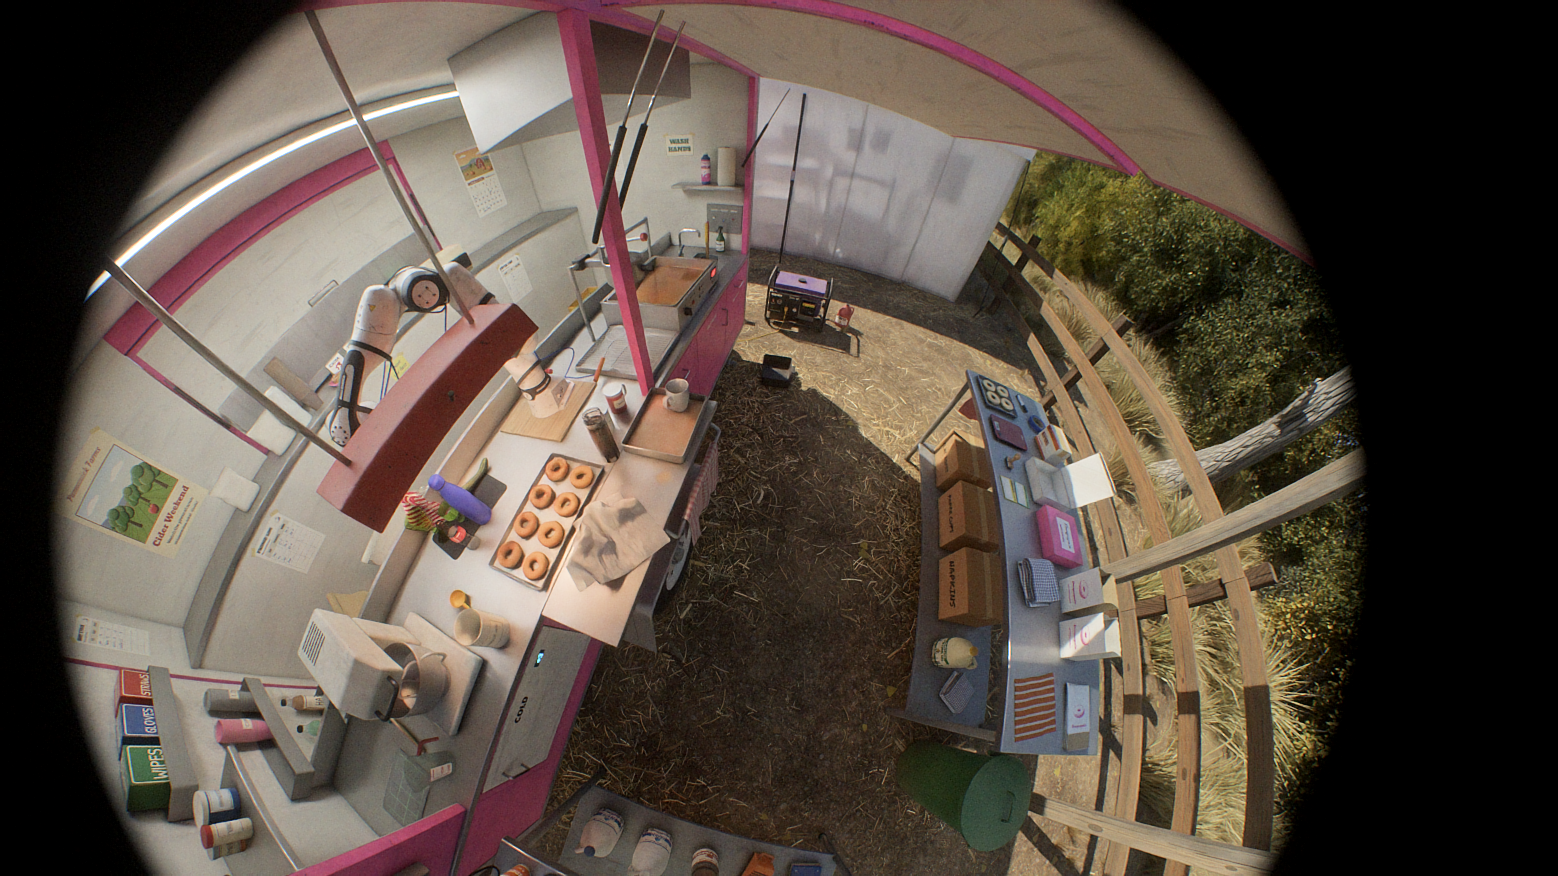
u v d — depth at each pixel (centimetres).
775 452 214.3
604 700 148.7
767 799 126.7
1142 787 85.6
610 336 126.8
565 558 86.7
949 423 230.2
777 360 251.1
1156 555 66.2
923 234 279.0
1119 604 124.0
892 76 33.1
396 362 106.9
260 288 46.2
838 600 170.2
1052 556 85.4
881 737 137.0
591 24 26.1
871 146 211.1
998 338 306.9
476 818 59.1
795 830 118.6
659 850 90.0
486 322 50.9
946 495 163.4
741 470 208.0
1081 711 62.6
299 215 45.9
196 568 43.7
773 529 189.5
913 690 128.0
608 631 78.0
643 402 106.5
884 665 153.5
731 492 200.8
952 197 223.0
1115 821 43.5
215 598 43.6
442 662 69.4
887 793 123.4
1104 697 125.5
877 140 202.6
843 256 350.4
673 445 101.4
